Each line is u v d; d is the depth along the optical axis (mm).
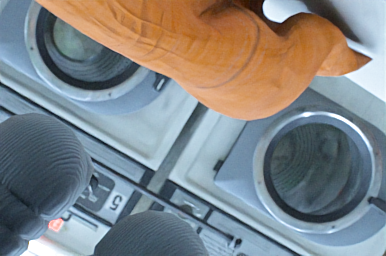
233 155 2259
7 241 101
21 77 2157
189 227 103
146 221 101
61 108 2178
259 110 393
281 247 2344
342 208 2266
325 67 425
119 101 2182
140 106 2195
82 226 10743
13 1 2097
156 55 342
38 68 2125
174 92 2246
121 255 98
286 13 486
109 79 2189
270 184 2268
